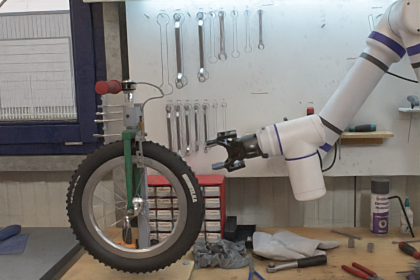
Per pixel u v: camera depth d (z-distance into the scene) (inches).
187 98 71.49
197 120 71.81
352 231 70.78
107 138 73.37
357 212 78.48
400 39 57.64
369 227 72.35
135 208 52.72
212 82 70.84
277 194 79.20
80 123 75.07
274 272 56.95
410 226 67.21
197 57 70.53
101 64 74.18
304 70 69.45
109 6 71.87
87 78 73.99
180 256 53.96
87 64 73.69
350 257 60.83
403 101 68.83
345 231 70.87
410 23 51.42
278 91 70.18
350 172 70.89
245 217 80.20
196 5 69.51
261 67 69.92
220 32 68.38
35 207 83.26
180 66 69.68
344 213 78.66
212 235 66.98
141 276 55.28
